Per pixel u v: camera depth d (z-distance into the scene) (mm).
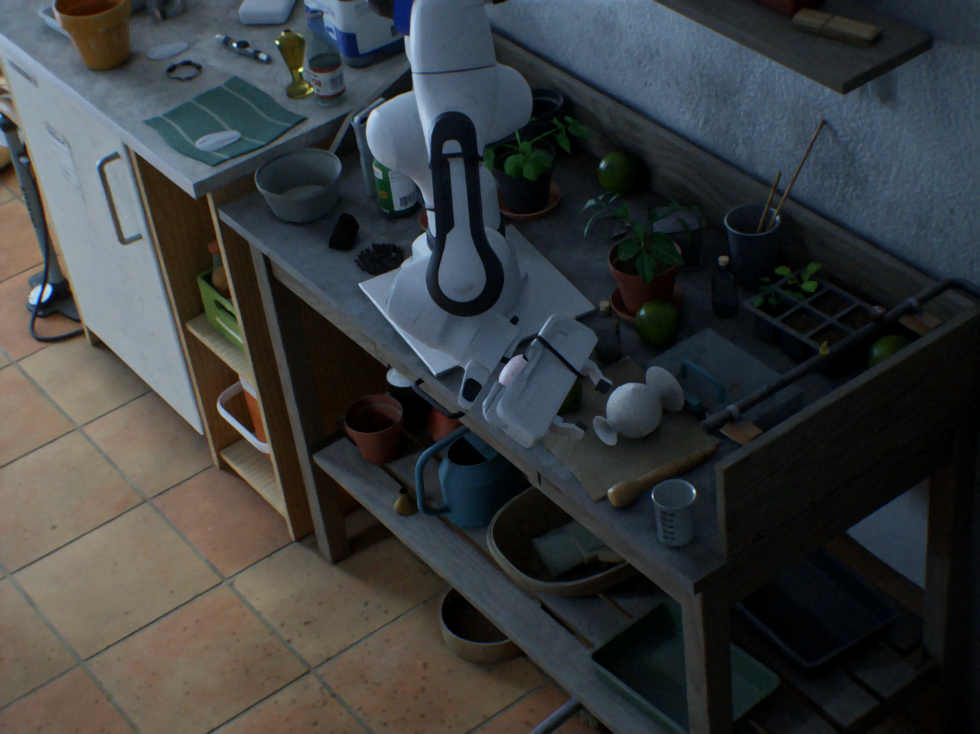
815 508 2618
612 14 3160
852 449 2604
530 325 2972
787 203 2950
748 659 3077
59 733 3586
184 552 3926
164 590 3847
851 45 2548
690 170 3115
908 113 2677
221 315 3763
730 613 3225
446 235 2439
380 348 3142
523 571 3290
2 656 3756
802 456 2538
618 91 3253
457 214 2434
